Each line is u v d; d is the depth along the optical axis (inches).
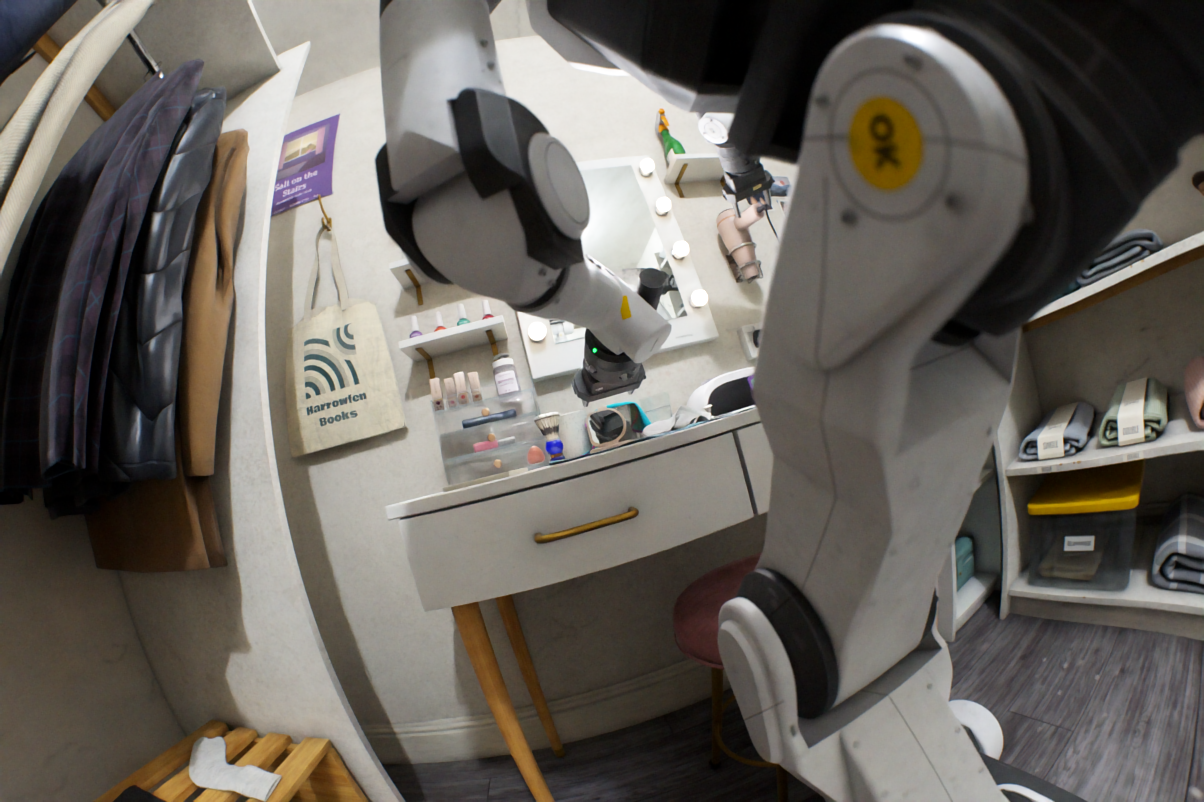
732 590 23.42
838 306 5.01
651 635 35.85
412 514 19.10
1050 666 10.55
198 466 13.88
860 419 5.47
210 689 13.90
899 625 8.17
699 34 5.94
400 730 30.28
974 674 17.89
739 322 42.67
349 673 31.41
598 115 46.04
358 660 31.88
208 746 9.44
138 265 10.05
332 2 29.16
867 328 4.64
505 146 7.84
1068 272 2.43
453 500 19.46
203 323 14.84
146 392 10.44
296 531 33.50
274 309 37.01
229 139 16.93
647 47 6.90
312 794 12.63
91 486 7.90
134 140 7.55
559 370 37.64
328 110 42.40
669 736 29.89
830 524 8.18
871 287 4.31
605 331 19.44
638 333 18.09
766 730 8.68
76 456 5.65
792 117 6.96
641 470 20.88
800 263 5.55
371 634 32.67
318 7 28.73
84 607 8.13
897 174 3.30
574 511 20.13
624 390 26.34
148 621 13.71
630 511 19.16
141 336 10.17
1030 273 2.50
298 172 40.07
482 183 8.30
